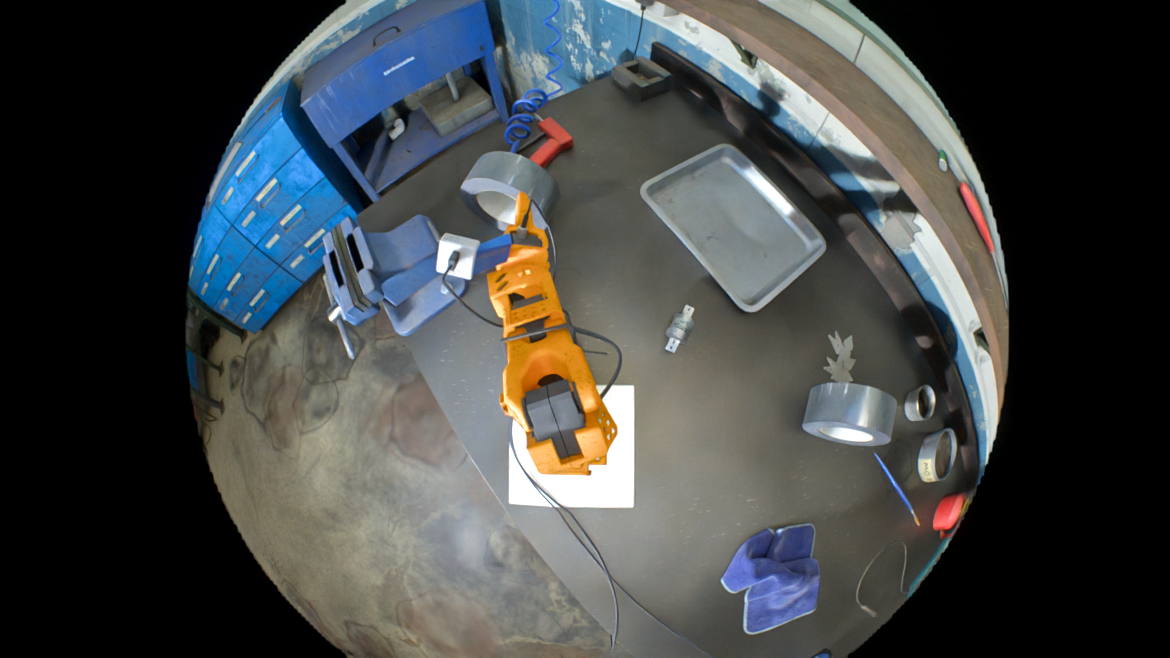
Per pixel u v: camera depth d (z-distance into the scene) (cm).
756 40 31.7
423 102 146.8
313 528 116.2
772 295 50.2
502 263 38.1
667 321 51.8
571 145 60.6
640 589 41.0
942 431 40.8
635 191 58.2
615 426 44.5
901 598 33.7
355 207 141.4
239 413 130.2
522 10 94.4
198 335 121.1
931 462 39.9
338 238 42.8
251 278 112.7
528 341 31.6
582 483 44.1
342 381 137.4
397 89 104.8
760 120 56.9
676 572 41.7
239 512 109.3
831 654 29.4
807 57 31.2
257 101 70.5
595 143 61.5
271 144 77.8
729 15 33.6
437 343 51.1
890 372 49.0
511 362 28.0
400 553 116.6
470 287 53.5
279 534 111.8
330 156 130.8
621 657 104.3
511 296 37.6
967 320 37.4
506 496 45.0
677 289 53.2
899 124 28.7
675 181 58.1
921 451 43.9
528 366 27.6
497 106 146.8
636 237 55.7
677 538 43.2
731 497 44.6
